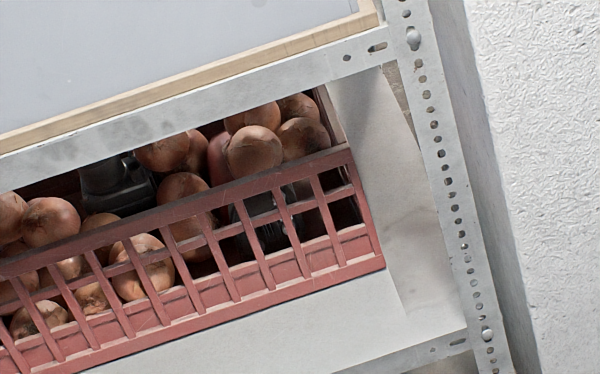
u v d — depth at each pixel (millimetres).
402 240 1546
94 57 1119
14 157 1155
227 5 1114
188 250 1436
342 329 1461
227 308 1498
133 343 1502
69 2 1081
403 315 1452
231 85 1154
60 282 1423
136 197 1640
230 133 1596
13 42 1094
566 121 1375
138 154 1630
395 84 2570
